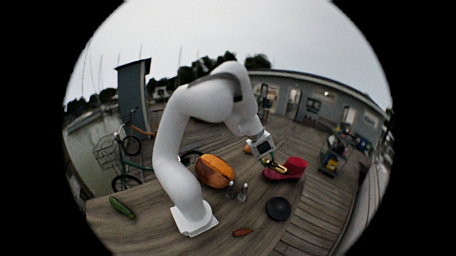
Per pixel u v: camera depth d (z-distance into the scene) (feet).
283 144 8.807
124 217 0.539
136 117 6.245
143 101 6.221
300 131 12.826
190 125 11.352
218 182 1.336
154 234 0.574
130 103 5.455
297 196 1.275
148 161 5.132
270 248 0.581
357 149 8.058
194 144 4.362
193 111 0.582
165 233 0.652
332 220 1.714
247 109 0.887
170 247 0.498
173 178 0.561
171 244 0.541
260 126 1.236
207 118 0.559
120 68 3.558
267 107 29.455
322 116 14.807
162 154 0.722
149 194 1.095
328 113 13.607
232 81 0.564
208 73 117.229
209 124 12.059
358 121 8.041
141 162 4.769
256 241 0.706
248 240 0.729
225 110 0.564
